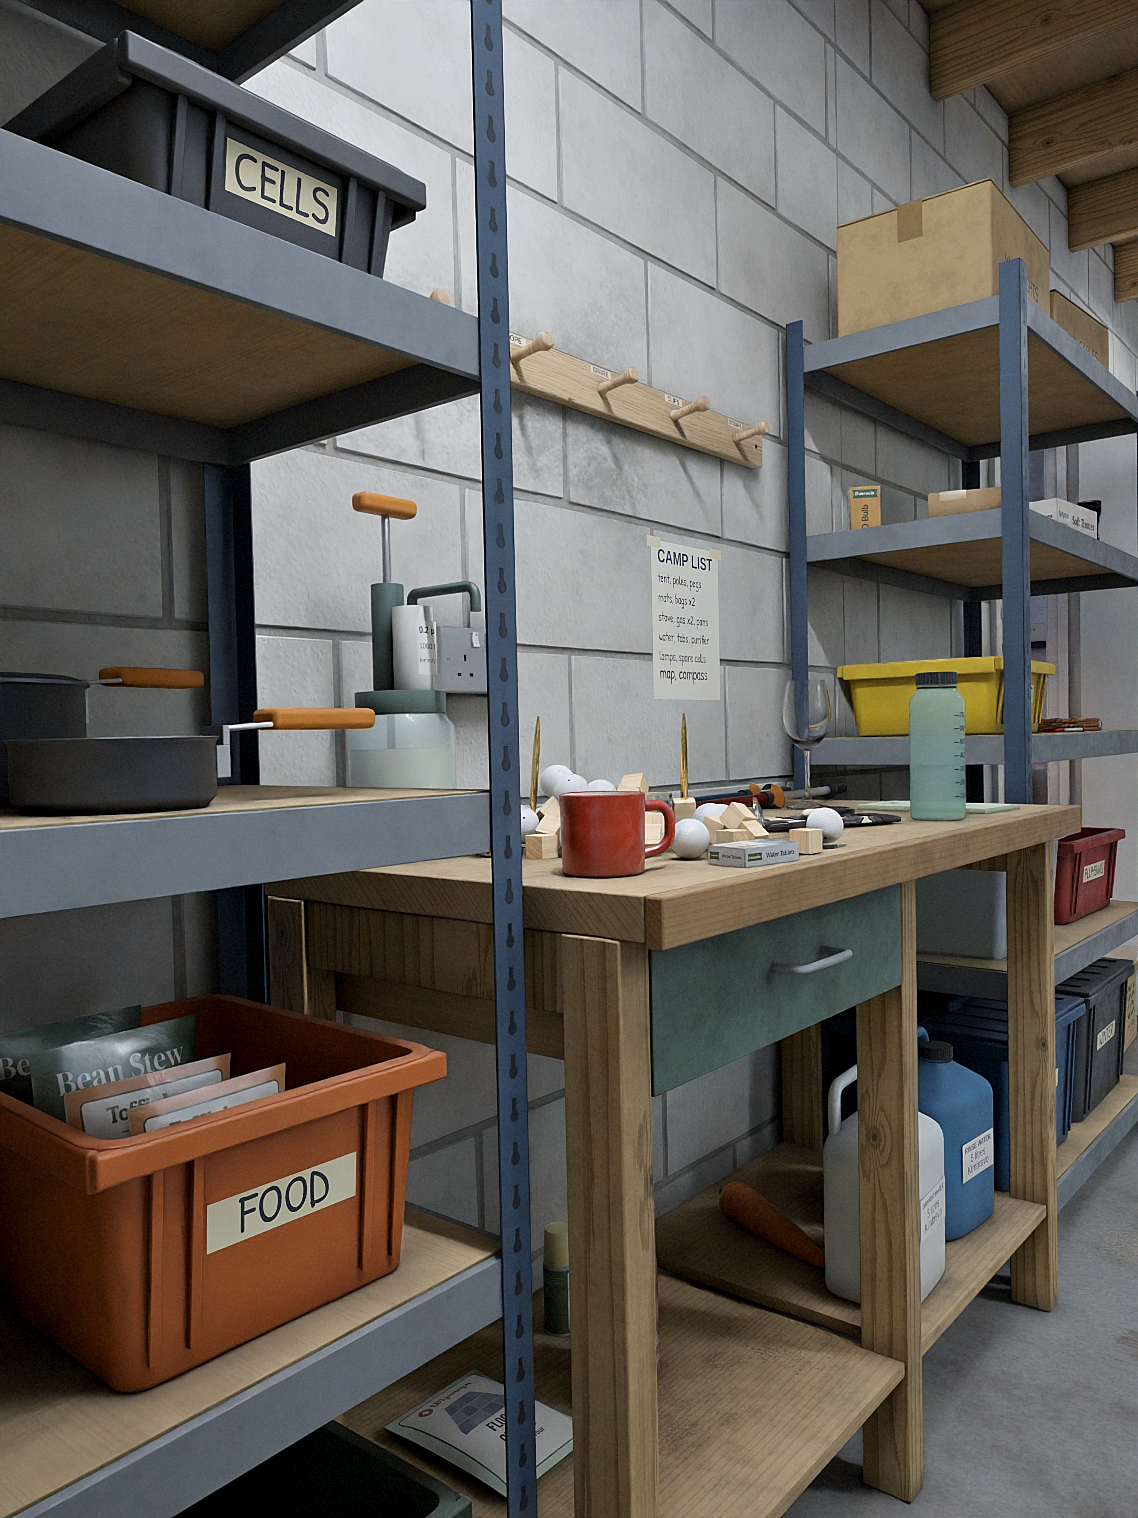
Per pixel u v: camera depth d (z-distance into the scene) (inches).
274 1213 32.40
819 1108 85.31
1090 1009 93.80
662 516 74.49
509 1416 37.41
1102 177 143.48
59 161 25.73
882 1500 56.11
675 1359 56.36
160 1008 43.37
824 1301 61.76
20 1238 33.05
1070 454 151.36
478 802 36.42
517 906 37.72
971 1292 62.83
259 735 50.04
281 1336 32.57
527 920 39.71
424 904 43.16
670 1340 58.13
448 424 59.15
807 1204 74.46
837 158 94.56
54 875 25.65
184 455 45.71
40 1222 31.86
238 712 48.19
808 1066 84.44
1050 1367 67.42
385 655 49.73
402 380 40.15
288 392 42.36
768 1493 46.29
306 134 32.65
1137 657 145.57
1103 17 99.84
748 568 83.16
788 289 87.91
